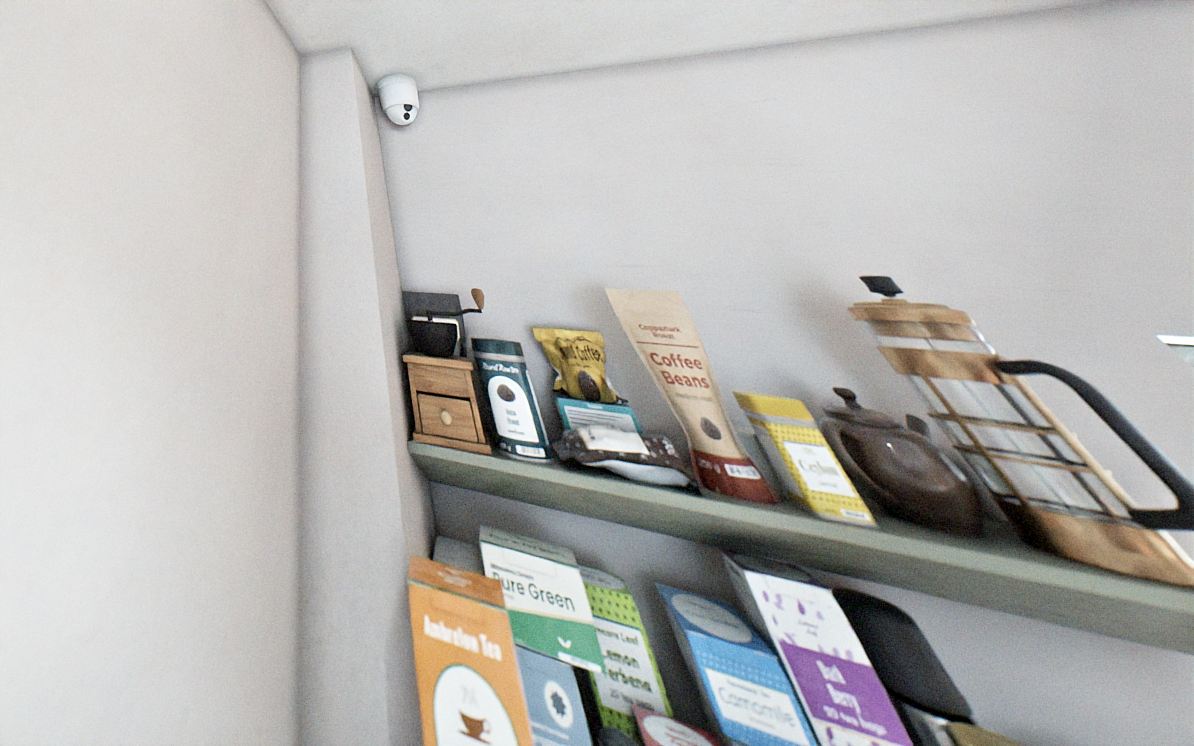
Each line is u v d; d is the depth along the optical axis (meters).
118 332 0.316
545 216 0.831
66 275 0.286
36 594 0.226
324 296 0.653
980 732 0.363
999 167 0.629
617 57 0.926
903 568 0.418
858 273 0.621
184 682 0.301
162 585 0.302
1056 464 0.402
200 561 0.341
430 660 0.364
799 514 0.436
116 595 0.268
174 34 0.490
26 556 0.225
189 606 0.320
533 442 0.545
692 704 0.476
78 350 0.282
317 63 0.975
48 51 0.315
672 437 0.598
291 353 0.589
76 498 0.258
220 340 0.437
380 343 0.584
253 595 0.393
